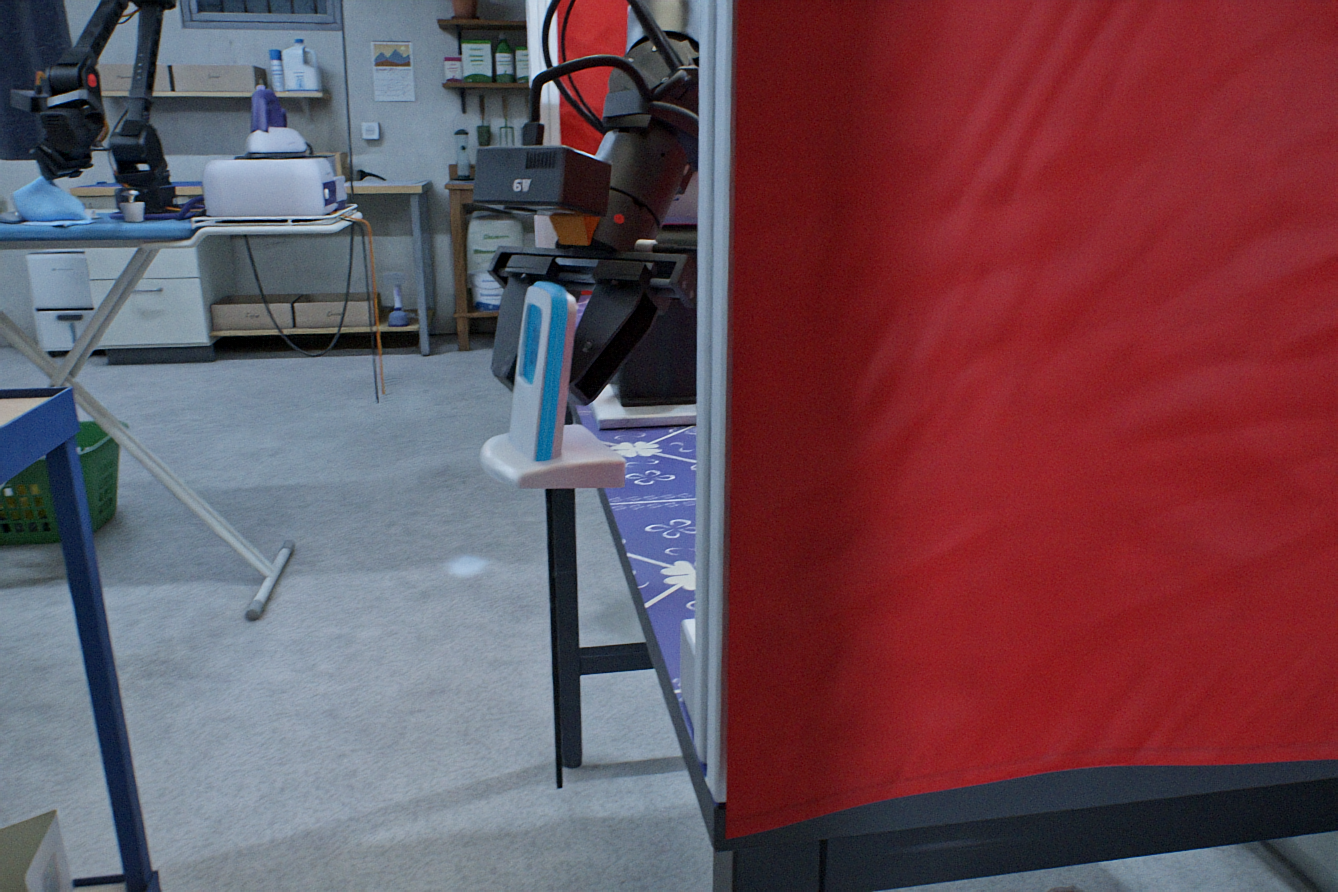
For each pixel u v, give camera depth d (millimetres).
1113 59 308
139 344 4941
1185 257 331
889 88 296
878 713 359
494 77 5453
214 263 5142
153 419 4004
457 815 1649
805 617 336
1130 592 368
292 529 2867
